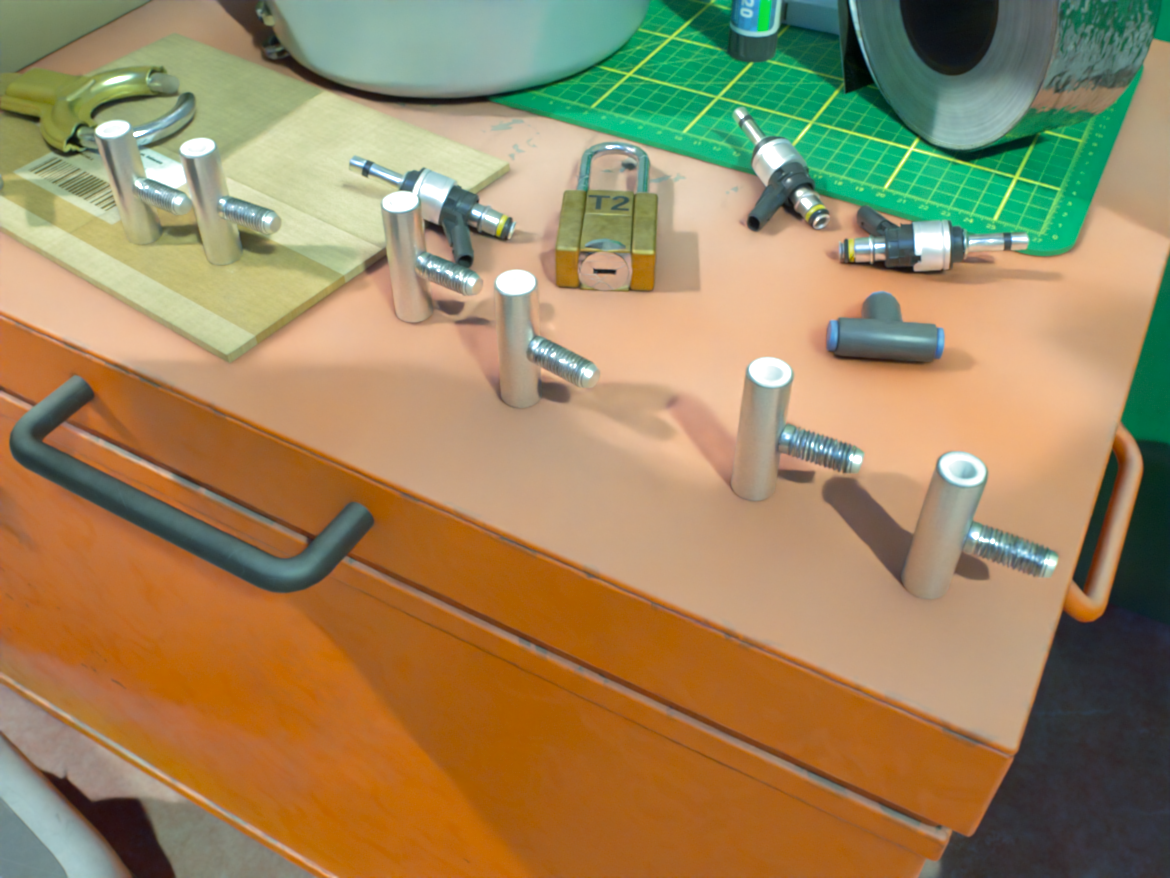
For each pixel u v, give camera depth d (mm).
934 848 369
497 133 548
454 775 534
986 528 328
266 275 458
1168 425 941
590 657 390
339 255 468
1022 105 472
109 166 447
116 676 704
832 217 497
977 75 491
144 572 568
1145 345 907
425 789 563
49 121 524
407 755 547
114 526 550
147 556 553
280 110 555
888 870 397
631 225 457
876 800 373
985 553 328
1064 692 1021
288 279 456
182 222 485
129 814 933
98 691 745
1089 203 501
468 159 522
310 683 550
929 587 344
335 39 543
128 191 455
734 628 341
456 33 527
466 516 373
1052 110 479
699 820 442
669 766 427
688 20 632
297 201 497
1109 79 476
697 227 491
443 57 536
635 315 447
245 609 533
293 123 546
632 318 446
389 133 539
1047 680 1030
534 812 515
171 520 396
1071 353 432
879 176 516
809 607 346
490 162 520
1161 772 962
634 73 586
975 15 534
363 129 541
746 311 449
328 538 390
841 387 418
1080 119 506
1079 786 954
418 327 442
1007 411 409
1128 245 484
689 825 449
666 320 445
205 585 539
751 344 435
